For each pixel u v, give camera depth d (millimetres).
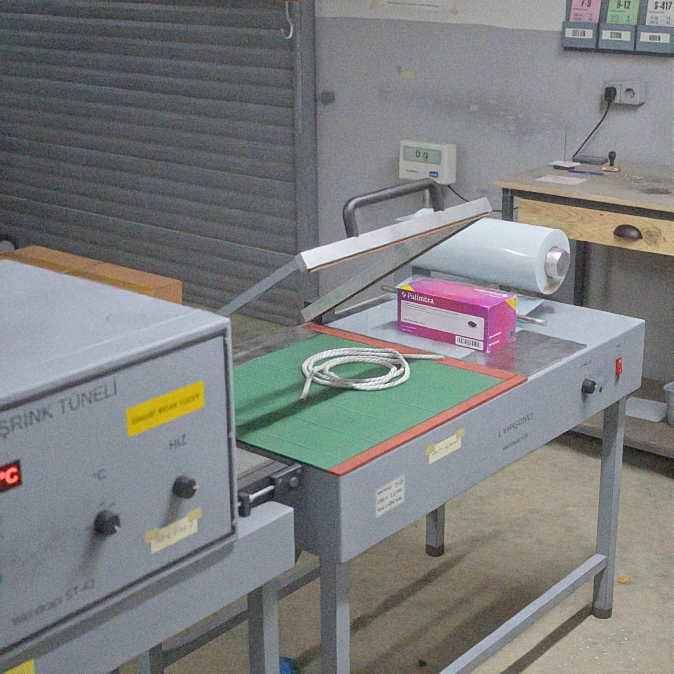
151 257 6399
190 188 6090
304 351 2936
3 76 6847
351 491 2330
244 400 2641
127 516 1938
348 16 5289
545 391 2830
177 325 1993
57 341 1923
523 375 2768
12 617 1801
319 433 2470
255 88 5676
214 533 2103
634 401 4536
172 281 4265
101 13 6224
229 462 2094
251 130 5741
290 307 5849
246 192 5855
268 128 5673
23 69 6723
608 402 3090
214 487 2080
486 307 2878
